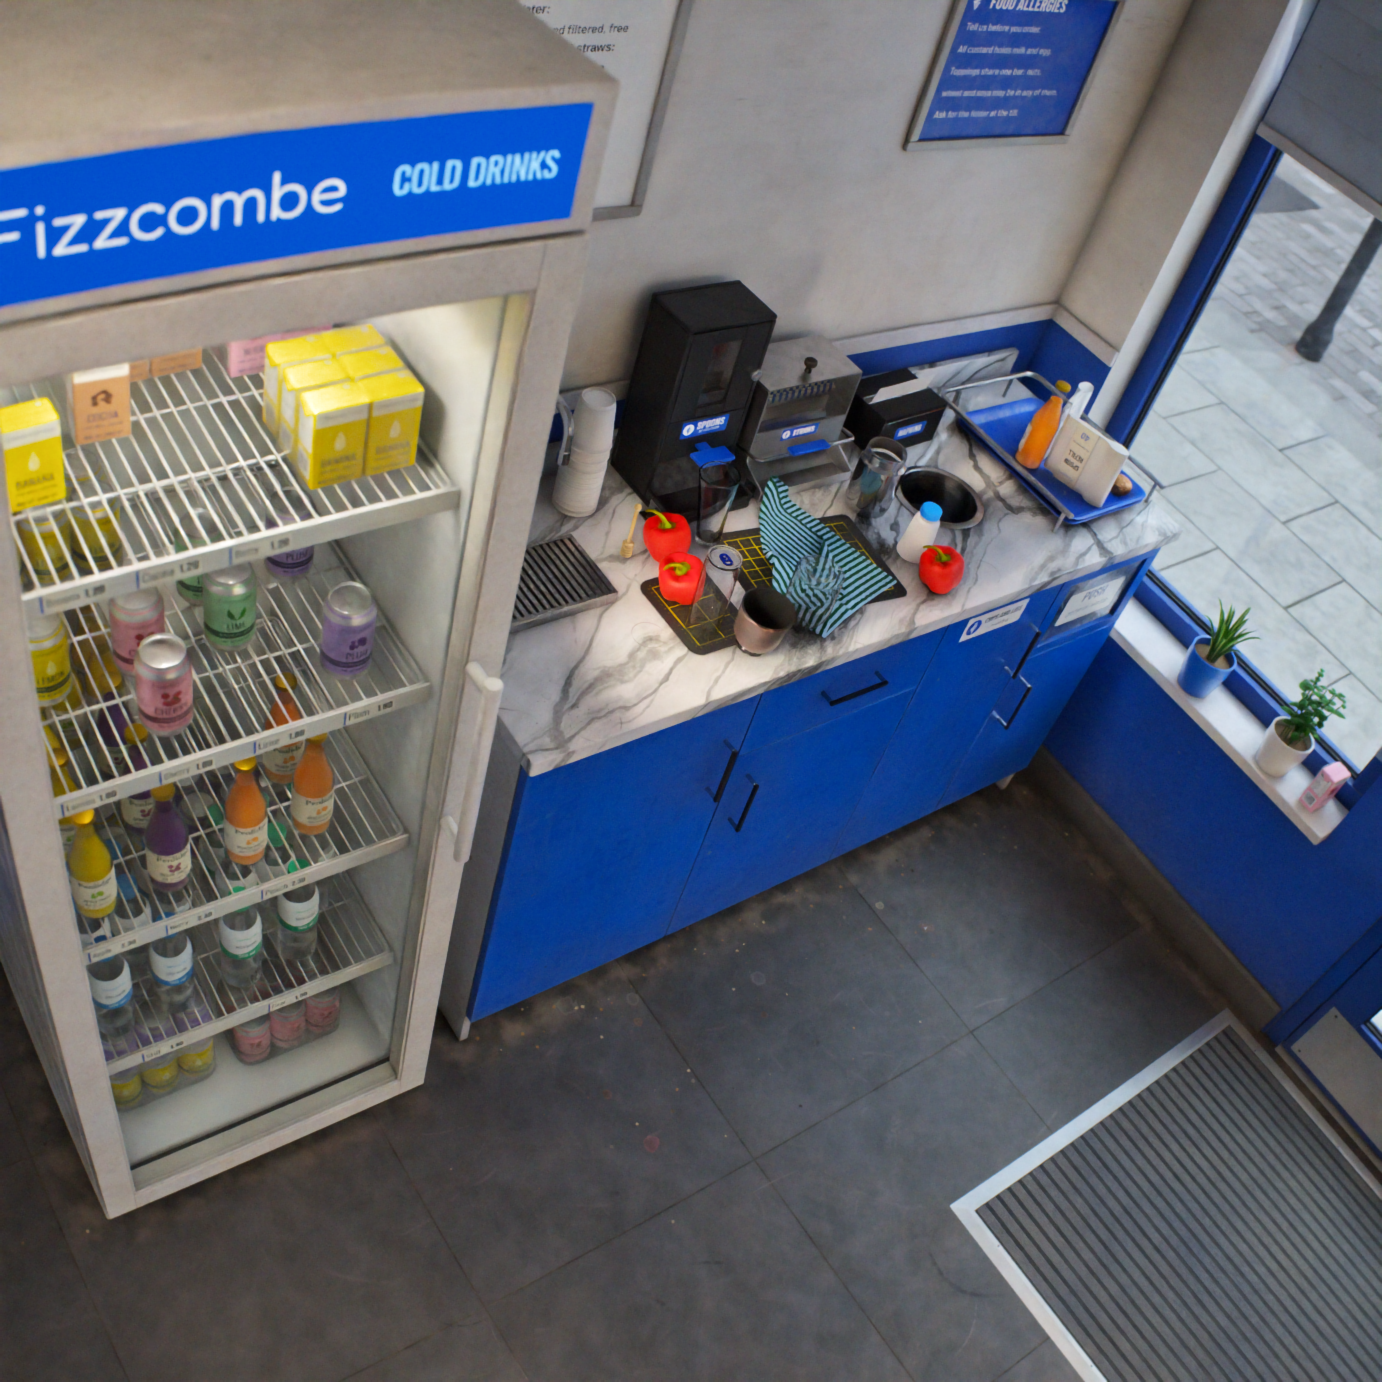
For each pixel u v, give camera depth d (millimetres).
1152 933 3237
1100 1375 2432
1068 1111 2839
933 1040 2890
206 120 957
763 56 2039
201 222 1015
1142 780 3214
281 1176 2360
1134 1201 2715
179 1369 2080
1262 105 2544
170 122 941
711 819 2522
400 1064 2330
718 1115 2656
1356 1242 2746
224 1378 2090
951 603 2457
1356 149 2384
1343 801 2880
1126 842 3294
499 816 2158
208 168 984
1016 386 3047
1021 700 2933
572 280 1285
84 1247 2175
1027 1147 2758
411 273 1170
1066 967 3107
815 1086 2750
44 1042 2002
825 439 2611
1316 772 2919
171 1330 2121
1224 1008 3127
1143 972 3148
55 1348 2044
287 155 1017
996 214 2663
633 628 2221
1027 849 3331
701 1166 2572
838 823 2899
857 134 2281
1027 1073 2884
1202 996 3137
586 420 2241
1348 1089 2938
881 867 3186
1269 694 2997
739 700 2205
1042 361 3108
